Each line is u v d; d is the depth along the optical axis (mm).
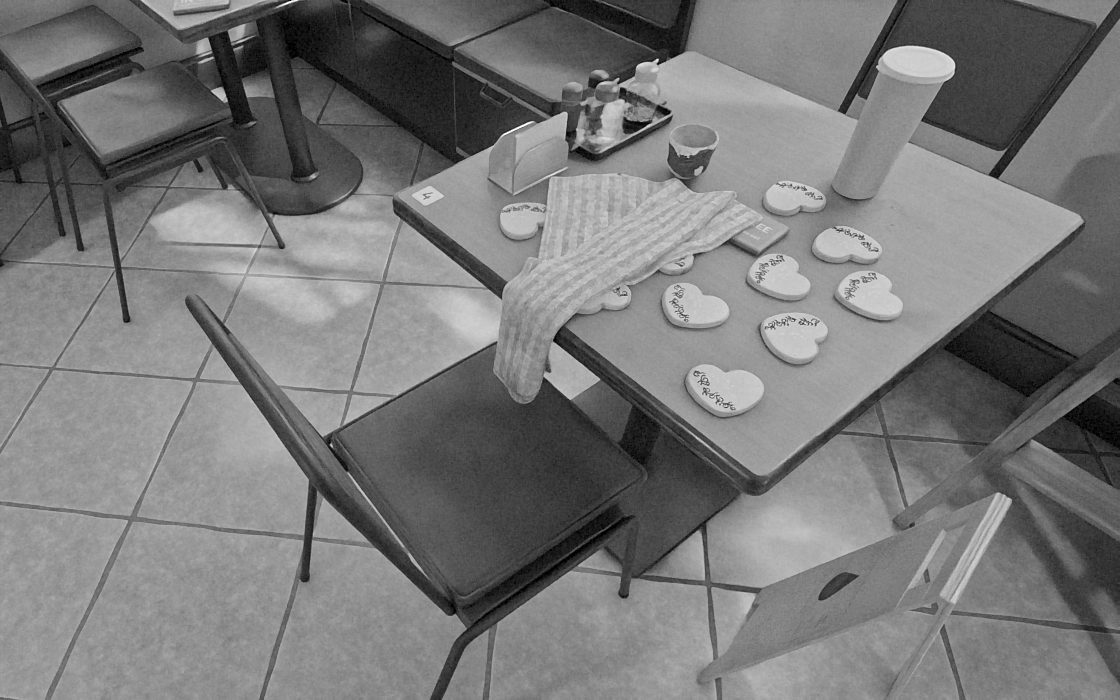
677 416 816
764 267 945
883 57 907
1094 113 1315
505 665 1366
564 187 1093
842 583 1076
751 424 801
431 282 2060
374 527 707
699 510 1516
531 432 1121
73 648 1448
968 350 1725
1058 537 1449
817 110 1184
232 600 1489
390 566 1512
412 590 1475
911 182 1049
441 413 1163
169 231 2299
